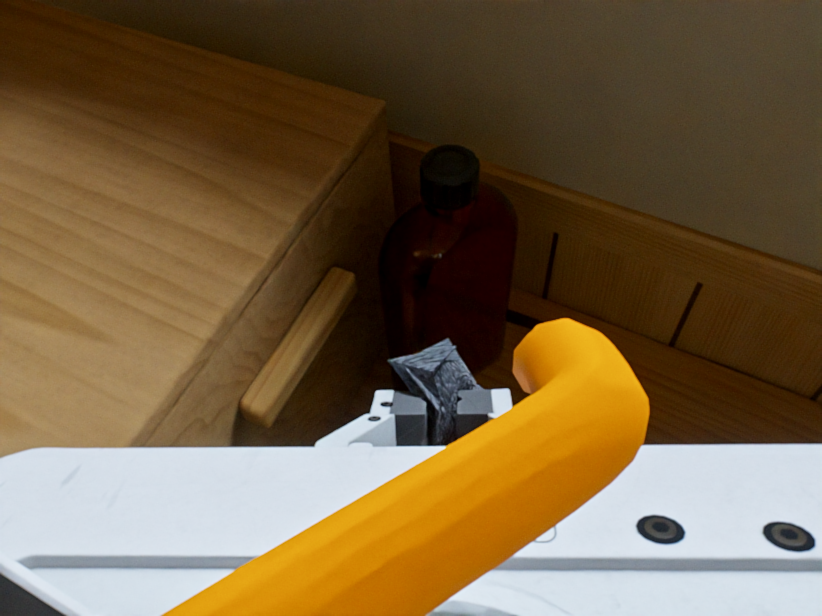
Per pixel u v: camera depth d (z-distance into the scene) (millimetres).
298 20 487
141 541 127
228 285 334
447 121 492
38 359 314
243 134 396
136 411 297
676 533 124
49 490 143
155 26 564
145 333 320
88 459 154
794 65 353
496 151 491
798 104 367
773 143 390
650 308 538
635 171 448
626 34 383
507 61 432
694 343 544
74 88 425
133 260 345
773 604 111
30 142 398
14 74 435
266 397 363
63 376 308
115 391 303
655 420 518
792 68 355
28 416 297
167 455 155
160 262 344
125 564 124
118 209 365
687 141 414
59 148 394
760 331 501
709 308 508
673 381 537
